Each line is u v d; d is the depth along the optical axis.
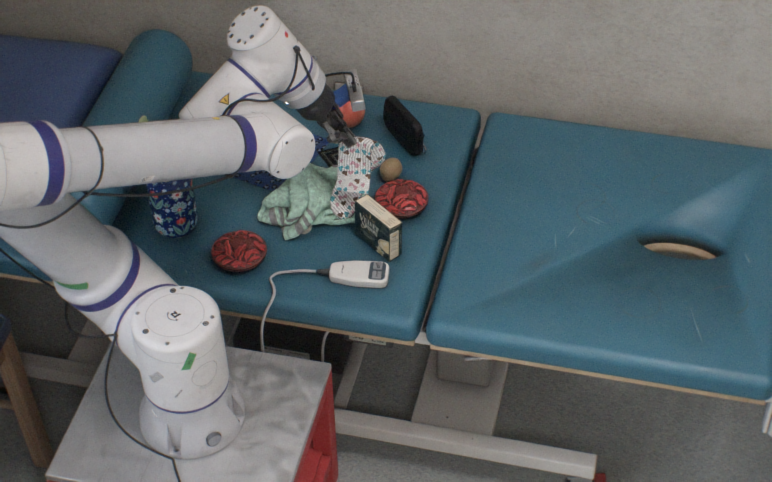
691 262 2.713
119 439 2.578
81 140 2.073
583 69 3.156
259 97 2.404
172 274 2.717
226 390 2.524
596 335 2.579
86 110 2.999
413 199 2.813
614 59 3.117
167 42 3.038
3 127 1.993
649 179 2.892
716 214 2.811
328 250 2.757
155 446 2.547
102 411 2.627
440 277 2.725
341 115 2.642
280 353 3.146
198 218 2.833
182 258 2.749
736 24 2.980
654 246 2.831
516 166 2.930
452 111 3.069
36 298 3.481
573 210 2.828
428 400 3.058
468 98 3.294
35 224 2.237
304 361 2.708
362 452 3.113
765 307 2.622
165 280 2.513
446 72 3.256
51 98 2.968
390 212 2.797
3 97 2.975
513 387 3.241
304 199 2.788
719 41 3.019
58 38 3.475
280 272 2.703
